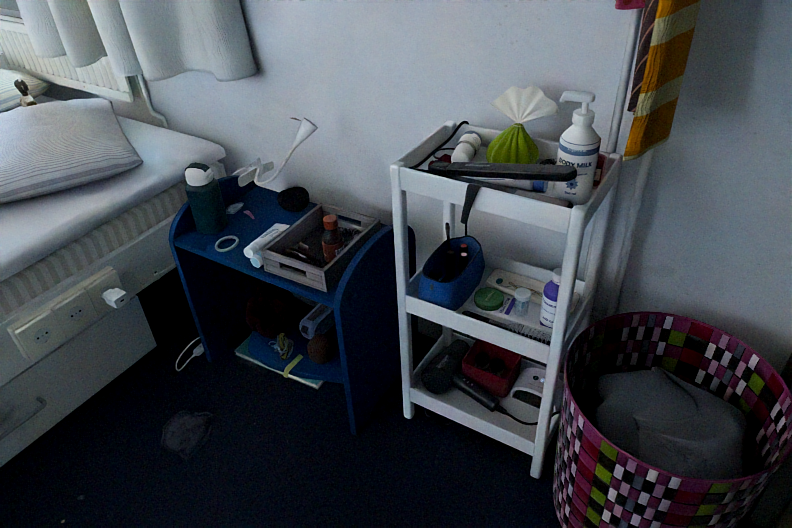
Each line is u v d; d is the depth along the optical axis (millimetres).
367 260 1245
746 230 1094
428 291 1224
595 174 1027
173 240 1426
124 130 1778
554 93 1150
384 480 1345
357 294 1250
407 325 1290
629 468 933
